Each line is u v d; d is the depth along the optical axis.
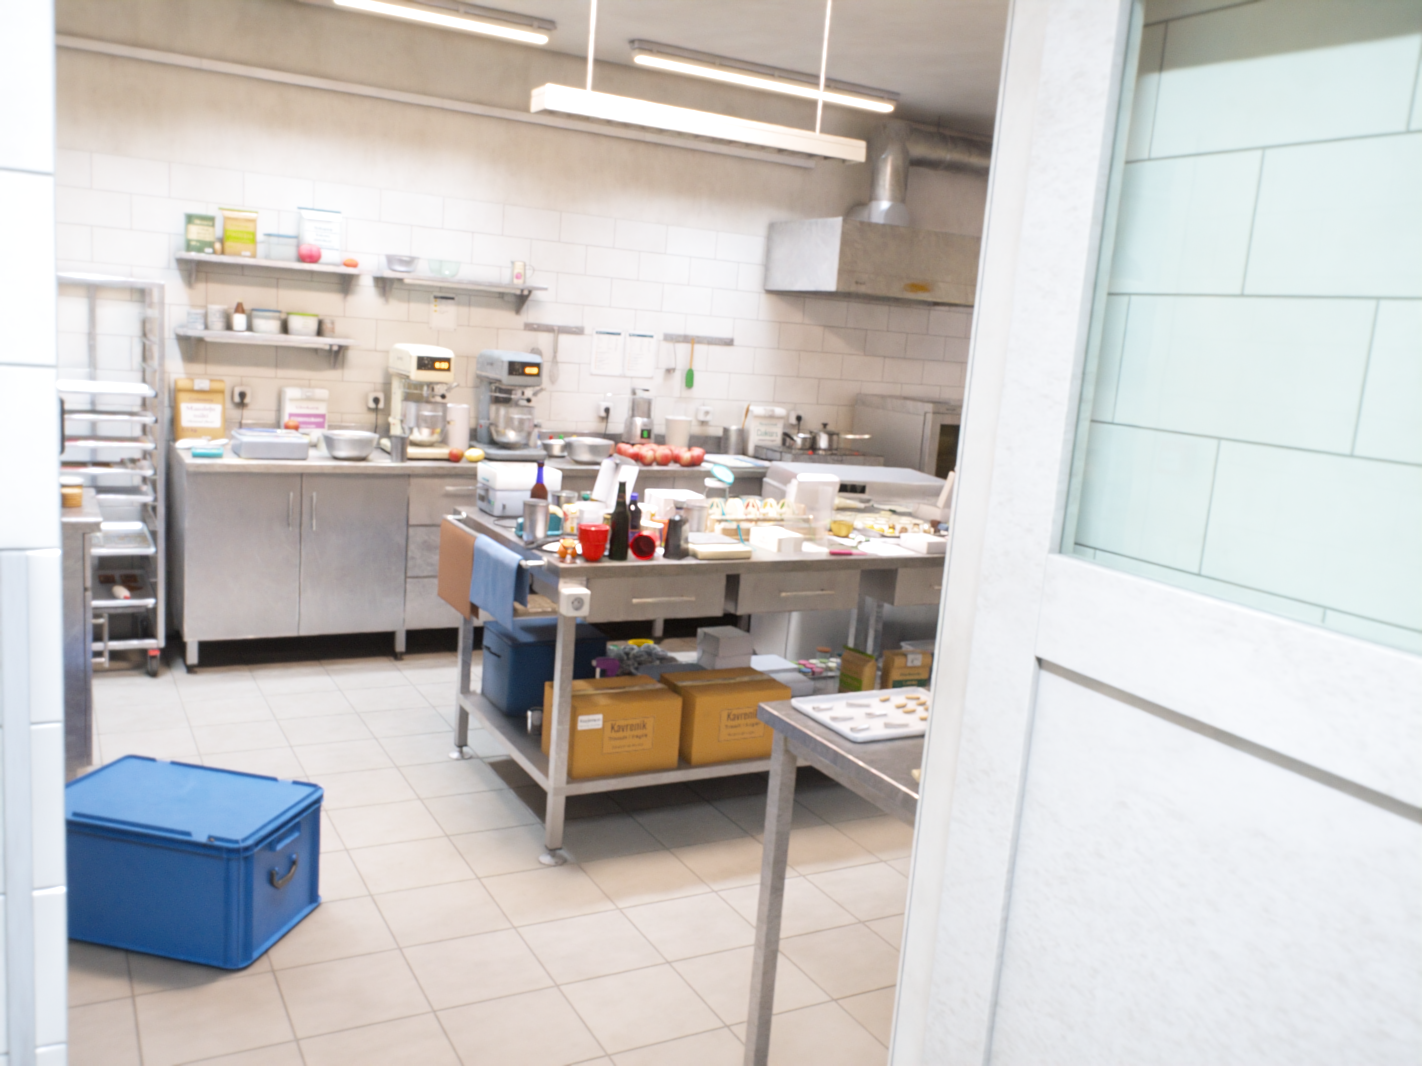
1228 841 1.173
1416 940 1.006
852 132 6.755
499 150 5.824
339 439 5.089
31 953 0.997
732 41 5.373
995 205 1.508
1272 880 1.129
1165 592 1.224
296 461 5.004
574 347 6.197
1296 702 1.091
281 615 5.080
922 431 6.504
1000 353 1.504
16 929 0.990
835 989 2.961
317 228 5.383
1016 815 1.433
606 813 3.911
